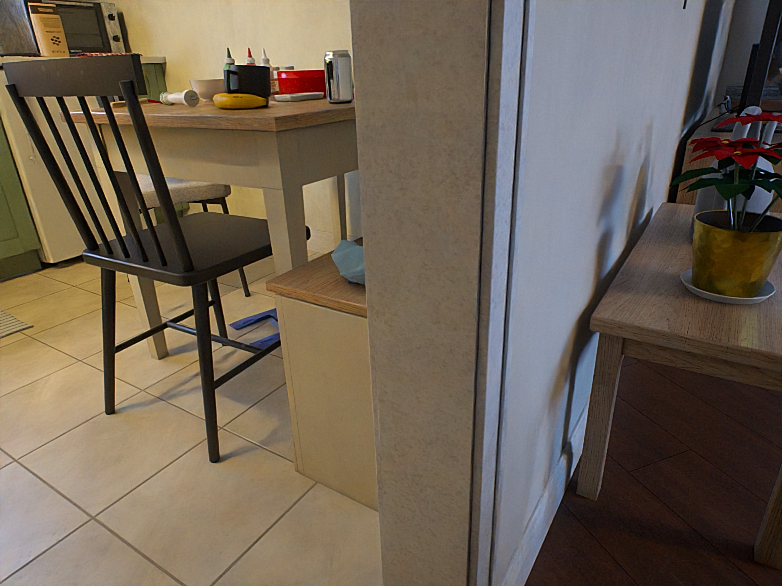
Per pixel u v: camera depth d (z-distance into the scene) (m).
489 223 0.452
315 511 1.058
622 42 0.792
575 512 1.033
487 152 0.430
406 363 0.558
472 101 0.417
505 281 0.505
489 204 0.446
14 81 1.044
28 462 1.222
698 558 0.930
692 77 1.862
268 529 1.022
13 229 2.281
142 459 1.219
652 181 1.450
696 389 1.400
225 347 1.701
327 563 0.946
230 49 2.418
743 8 3.352
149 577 0.932
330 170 1.189
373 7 0.434
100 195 1.094
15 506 1.098
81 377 1.561
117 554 0.979
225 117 1.023
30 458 1.235
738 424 1.262
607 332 0.892
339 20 2.059
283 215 1.091
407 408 0.582
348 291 0.930
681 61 1.485
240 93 1.178
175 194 1.824
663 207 1.525
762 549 0.906
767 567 0.909
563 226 0.703
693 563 0.921
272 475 1.156
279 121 0.967
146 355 1.670
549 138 0.575
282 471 1.167
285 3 2.166
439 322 0.514
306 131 1.098
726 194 0.823
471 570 0.629
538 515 0.909
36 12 2.228
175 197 1.827
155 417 1.366
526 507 0.852
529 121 0.510
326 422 1.037
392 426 0.606
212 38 2.454
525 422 0.734
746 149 0.857
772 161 0.808
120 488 1.135
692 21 1.526
